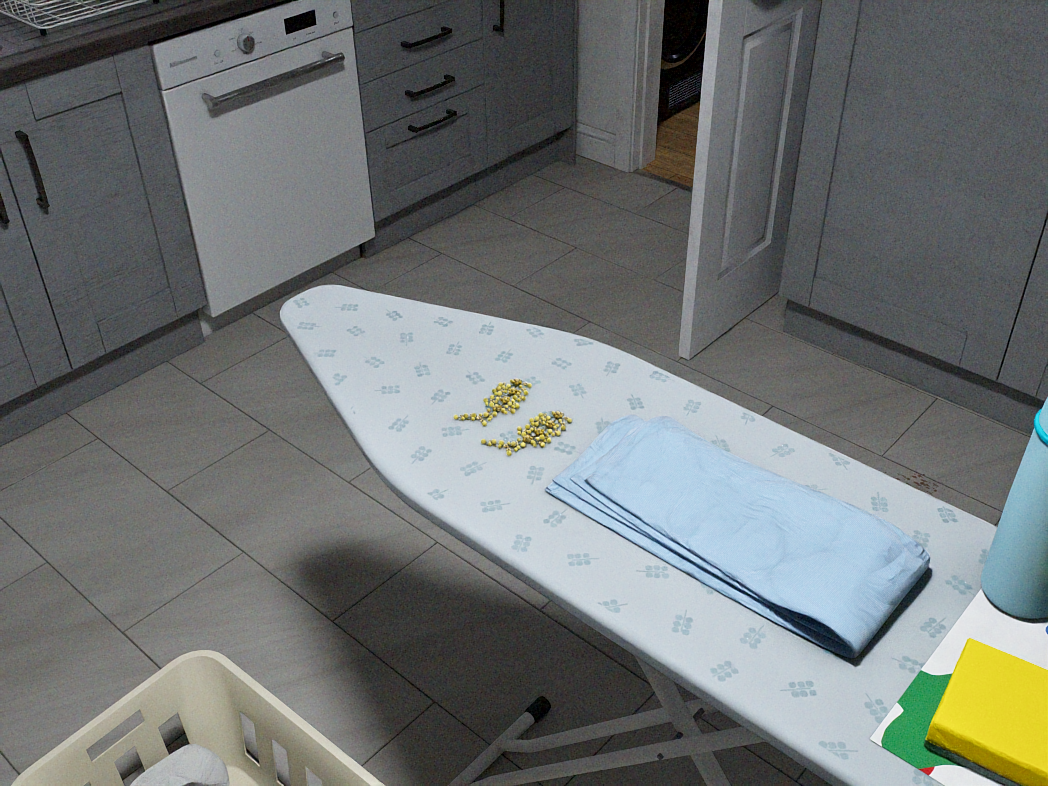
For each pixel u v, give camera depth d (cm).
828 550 106.2
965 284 253.9
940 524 115.2
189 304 287.9
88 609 226.5
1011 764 88.8
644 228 353.7
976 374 268.8
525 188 378.3
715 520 113.2
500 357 141.0
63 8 249.9
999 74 226.5
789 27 262.9
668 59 397.6
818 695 98.0
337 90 296.2
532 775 163.7
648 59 364.8
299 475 259.2
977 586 108.1
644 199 370.0
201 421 276.5
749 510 112.4
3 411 266.0
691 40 406.3
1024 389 254.9
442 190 354.2
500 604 225.8
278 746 199.2
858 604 101.6
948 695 93.5
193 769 178.7
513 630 220.2
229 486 256.4
